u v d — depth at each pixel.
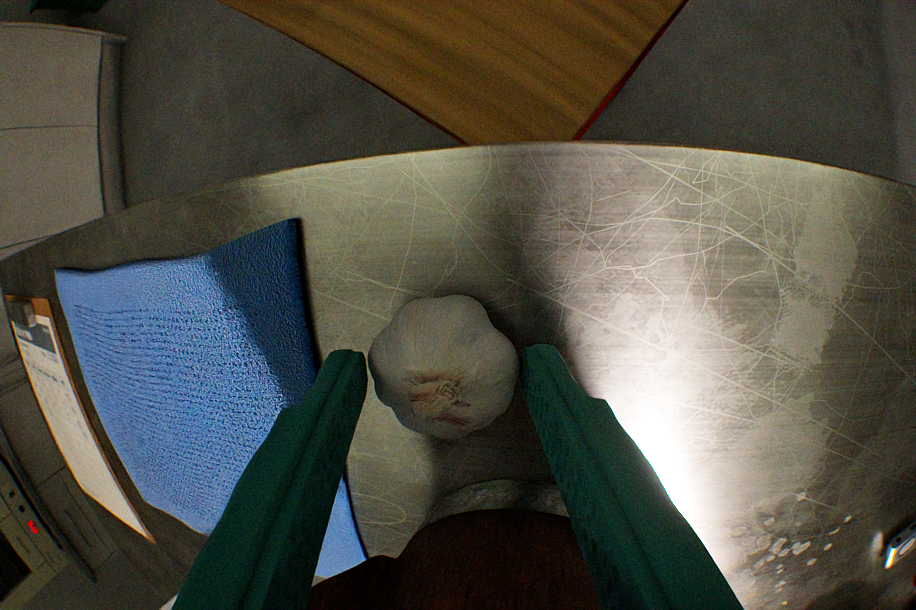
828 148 0.697
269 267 0.142
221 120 1.035
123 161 1.178
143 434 0.219
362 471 0.176
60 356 0.232
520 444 0.151
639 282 0.120
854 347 0.106
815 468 0.126
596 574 0.053
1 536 0.632
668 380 0.129
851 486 0.124
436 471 0.165
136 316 0.176
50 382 0.261
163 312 0.168
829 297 0.104
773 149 0.750
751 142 0.761
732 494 0.139
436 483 0.168
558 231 0.121
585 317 0.128
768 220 0.103
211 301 0.156
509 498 0.141
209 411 0.184
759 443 0.129
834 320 0.106
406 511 0.179
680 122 0.794
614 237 0.117
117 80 1.046
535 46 0.201
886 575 0.135
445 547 0.117
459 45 0.210
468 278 0.132
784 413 0.122
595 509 0.058
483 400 0.105
